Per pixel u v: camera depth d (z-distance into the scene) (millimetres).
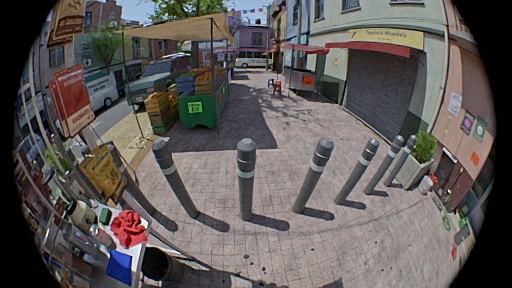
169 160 850
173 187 954
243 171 874
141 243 368
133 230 381
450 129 742
